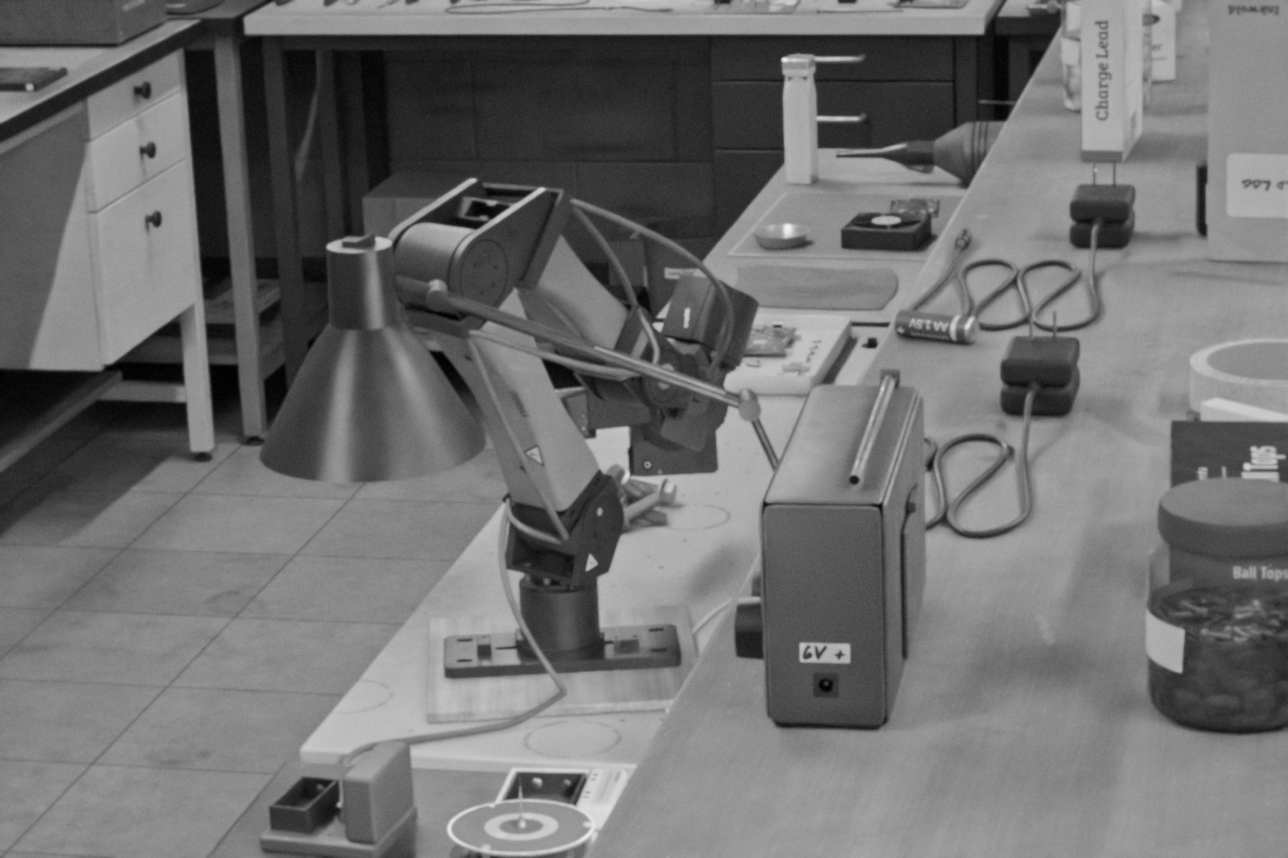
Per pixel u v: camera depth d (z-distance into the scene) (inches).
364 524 220.92
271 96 231.05
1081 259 81.26
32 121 200.43
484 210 100.24
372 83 252.29
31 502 228.47
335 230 256.43
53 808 176.59
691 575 113.45
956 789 50.17
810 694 52.44
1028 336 70.05
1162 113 97.75
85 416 248.37
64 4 218.40
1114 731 52.12
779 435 128.75
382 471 86.55
